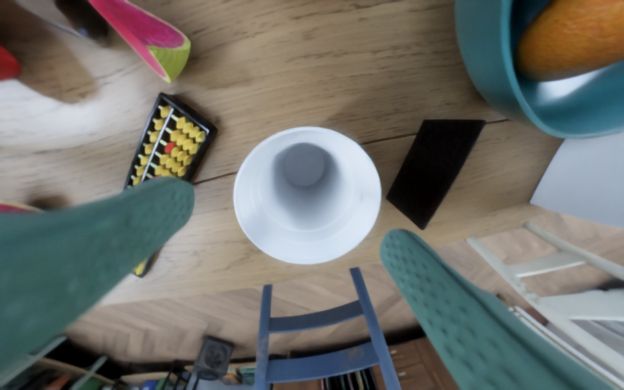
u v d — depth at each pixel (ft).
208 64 0.474
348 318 1.601
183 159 0.546
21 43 0.420
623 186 0.537
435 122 0.522
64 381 5.041
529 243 4.473
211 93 0.510
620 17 0.310
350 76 0.517
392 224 0.765
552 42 0.356
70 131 0.510
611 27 0.317
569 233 4.435
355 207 0.377
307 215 0.488
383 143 0.613
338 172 0.483
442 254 4.271
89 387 5.351
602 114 0.397
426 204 0.490
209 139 0.538
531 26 0.387
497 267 1.702
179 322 4.863
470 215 0.779
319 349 5.927
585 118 0.404
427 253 0.180
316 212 0.494
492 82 0.343
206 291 0.877
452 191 0.715
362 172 0.322
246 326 5.033
